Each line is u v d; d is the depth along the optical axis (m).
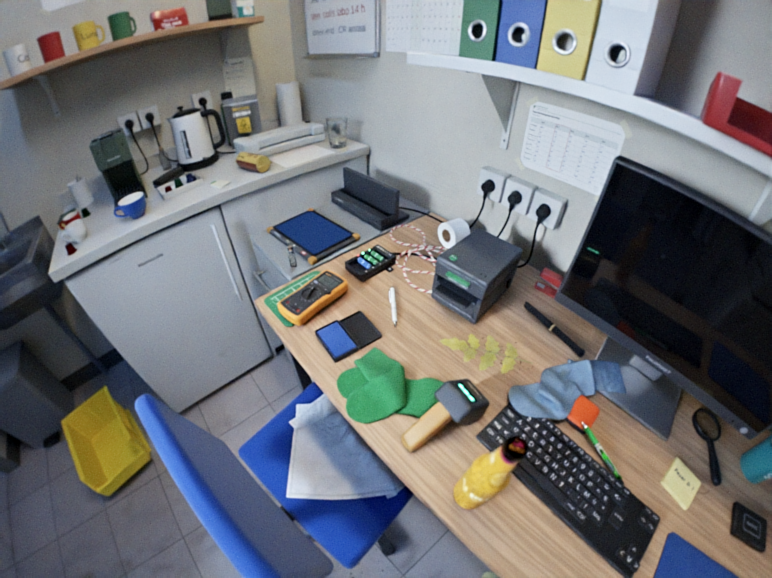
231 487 0.441
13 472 0.922
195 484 0.357
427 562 0.911
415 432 0.502
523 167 0.782
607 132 0.570
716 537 0.335
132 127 0.977
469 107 0.812
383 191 0.995
